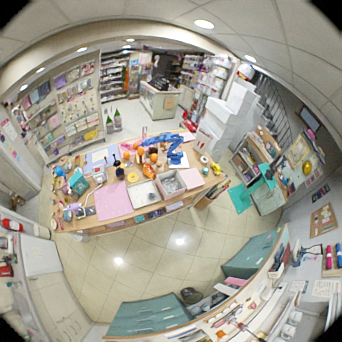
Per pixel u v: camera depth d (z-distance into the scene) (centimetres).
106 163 80.8
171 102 240.6
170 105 247.6
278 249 50.6
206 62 118.9
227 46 60.8
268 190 144.4
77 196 59.7
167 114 274.8
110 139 220.6
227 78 122.5
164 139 73.1
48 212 96.7
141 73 271.3
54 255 49.5
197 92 193.6
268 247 67.2
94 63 71.6
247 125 191.6
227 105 129.3
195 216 160.8
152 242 130.5
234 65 89.1
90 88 108.4
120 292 67.3
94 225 54.8
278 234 70.4
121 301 54.2
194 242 137.6
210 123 171.4
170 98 229.1
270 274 30.4
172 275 103.6
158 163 85.8
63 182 52.3
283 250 45.3
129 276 91.7
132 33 33.7
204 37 53.2
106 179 74.3
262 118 146.0
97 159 81.9
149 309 40.4
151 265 109.8
